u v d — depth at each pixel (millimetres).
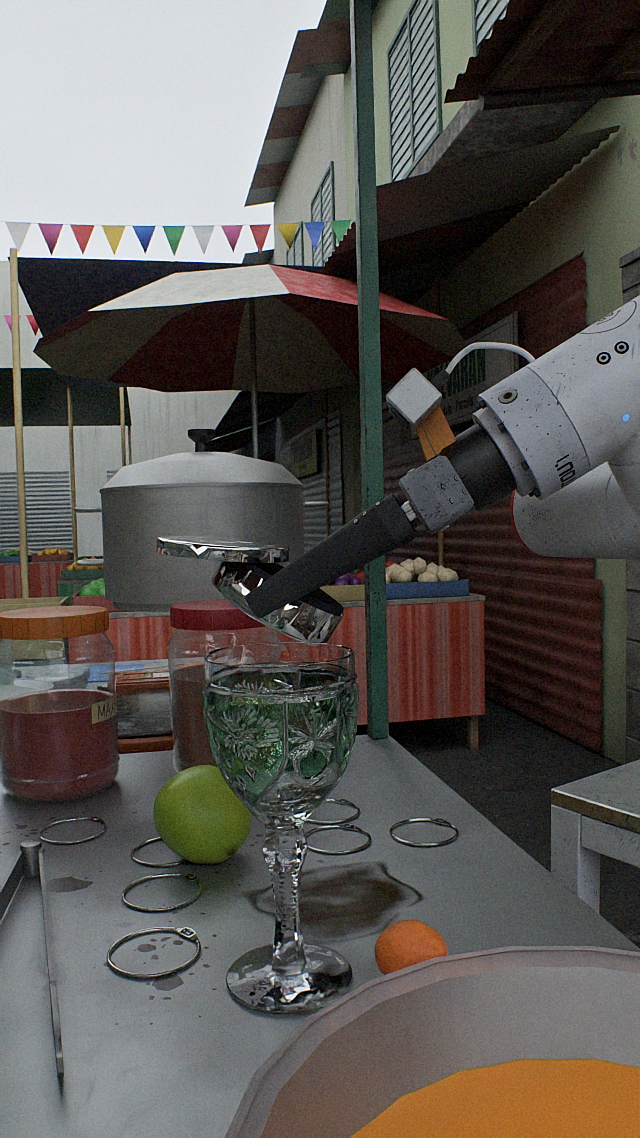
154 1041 364
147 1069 344
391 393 473
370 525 451
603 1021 270
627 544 548
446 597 3695
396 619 3644
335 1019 249
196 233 5521
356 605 3605
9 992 405
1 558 9244
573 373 469
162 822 549
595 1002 272
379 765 787
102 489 937
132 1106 321
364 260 851
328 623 515
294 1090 223
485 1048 268
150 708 991
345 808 670
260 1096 213
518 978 277
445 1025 267
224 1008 390
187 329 4743
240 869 554
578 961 278
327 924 473
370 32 840
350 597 3618
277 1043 362
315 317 4692
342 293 3457
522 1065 267
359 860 564
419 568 3828
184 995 402
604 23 1827
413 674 3674
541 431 470
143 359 4859
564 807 761
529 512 621
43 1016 384
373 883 527
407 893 511
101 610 730
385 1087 251
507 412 476
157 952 445
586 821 742
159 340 4749
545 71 2033
